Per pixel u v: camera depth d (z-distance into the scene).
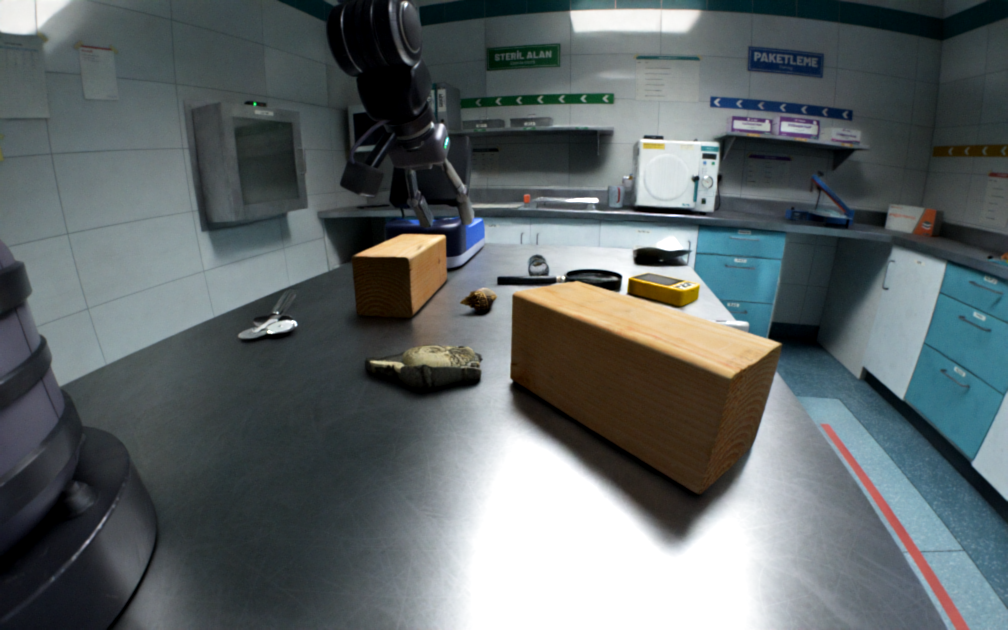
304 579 0.189
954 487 1.209
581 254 1.011
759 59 2.195
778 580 0.178
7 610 0.100
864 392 1.976
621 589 0.185
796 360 2.409
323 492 0.252
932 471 1.318
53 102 1.024
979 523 1.020
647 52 2.367
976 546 0.940
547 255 0.999
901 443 1.521
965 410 1.255
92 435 0.218
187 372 0.410
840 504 0.221
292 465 0.276
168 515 0.218
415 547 0.214
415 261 0.571
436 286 0.692
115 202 1.334
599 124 2.609
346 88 2.737
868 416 1.754
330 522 0.228
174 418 0.323
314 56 2.353
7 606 0.102
